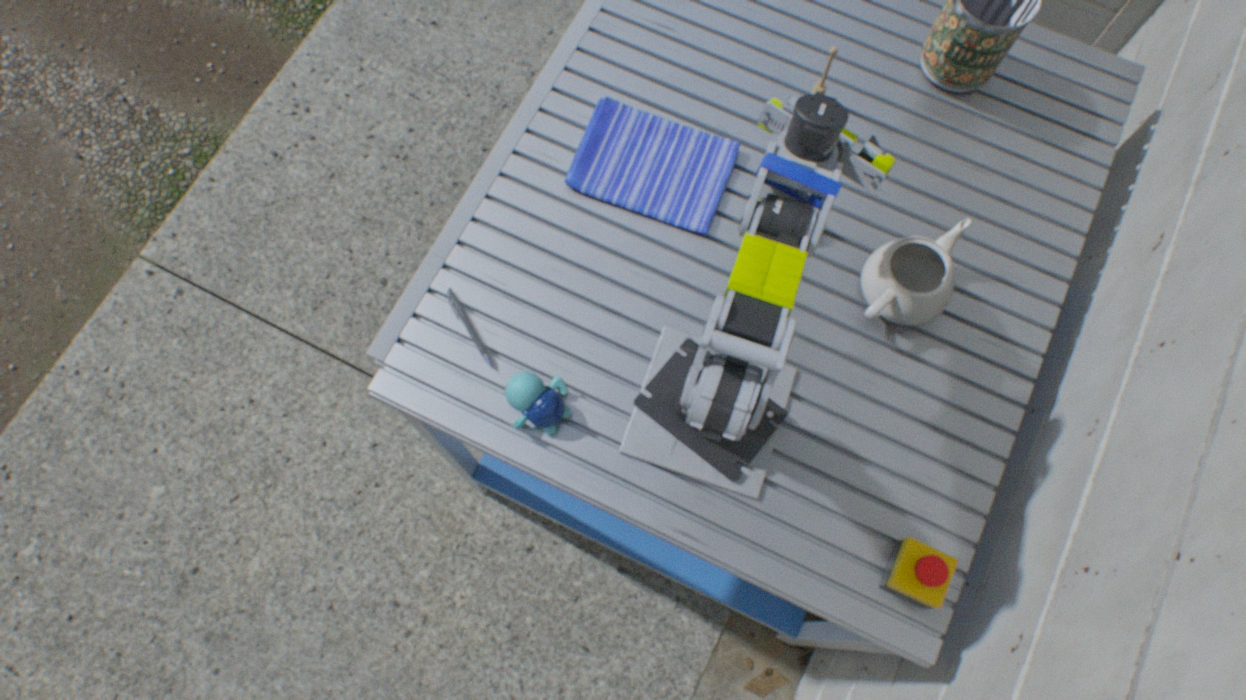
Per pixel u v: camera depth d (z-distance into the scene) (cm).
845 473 108.4
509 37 229.1
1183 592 69.6
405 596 183.8
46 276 205.9
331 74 224.7
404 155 217.4
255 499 189.8
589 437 109.5
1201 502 73.1
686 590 184.9
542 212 119.4
